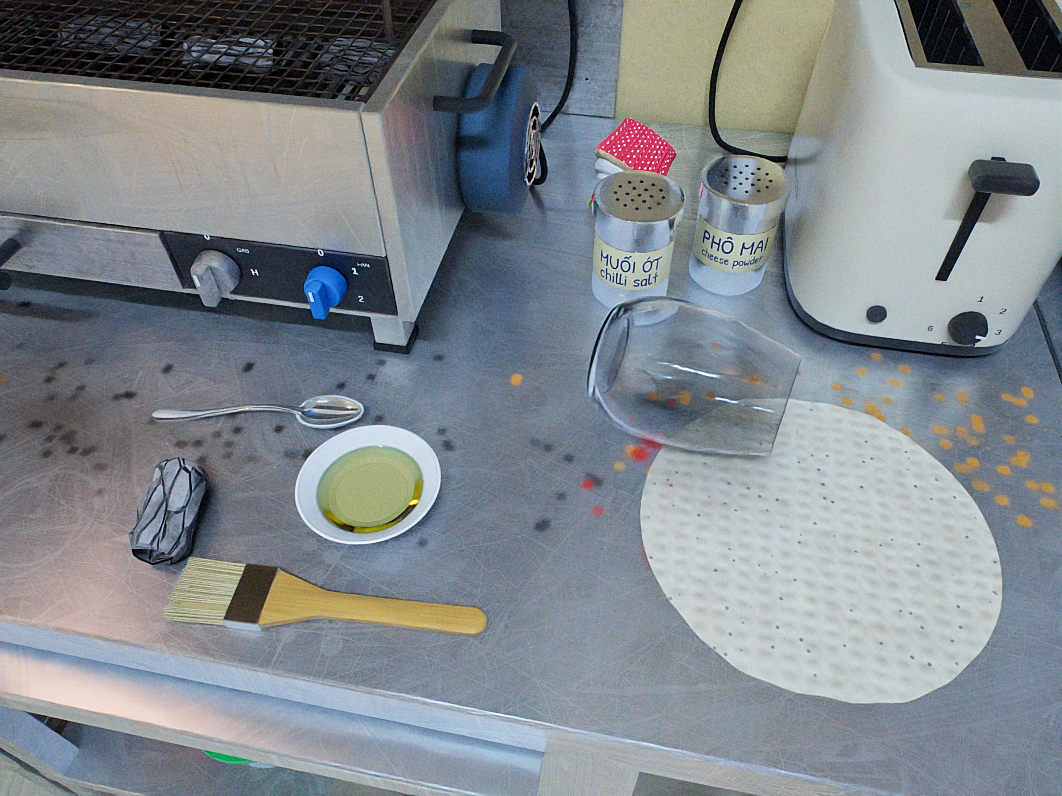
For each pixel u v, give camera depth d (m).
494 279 0.621
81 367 0.559
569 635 0.420
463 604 0.432
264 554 0.455
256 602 0.424
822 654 0.410
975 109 0.433
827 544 0.455
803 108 0.637
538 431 0.515
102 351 0.570
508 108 0.536
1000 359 0.557
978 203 0.460
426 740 0.432
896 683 0.400
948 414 0.523
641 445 0.507
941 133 0.442
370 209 0.450
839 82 0.516
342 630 0.423
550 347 0.569
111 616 0.429
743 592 0.435
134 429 0.518
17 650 0.468
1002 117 0.432
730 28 0.689
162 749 1.001
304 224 0.468
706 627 0.421
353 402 0.527
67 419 0.525
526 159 0.576
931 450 0.502
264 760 0.441
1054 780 0.369
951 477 0.487
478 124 0.539
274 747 0.430
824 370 0.551
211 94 0.417
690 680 0.403
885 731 0.385
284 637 0.420
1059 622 0.423
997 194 0.458
